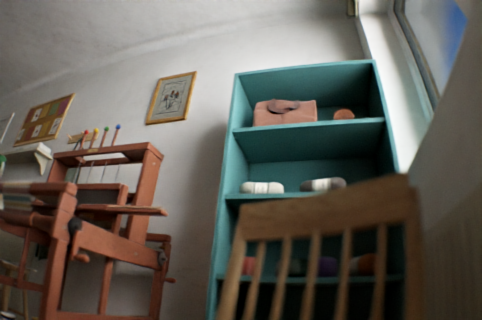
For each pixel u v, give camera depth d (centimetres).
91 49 226.1
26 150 186.4
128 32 209.8
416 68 115.2
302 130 112.2
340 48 163.6
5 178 213.0
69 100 224.2
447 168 55.2
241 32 196.2
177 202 146.6
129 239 103.0
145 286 129.9
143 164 117.4
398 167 90.0
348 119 108.1
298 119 120.1
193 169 153.1
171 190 151.1
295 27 183.3
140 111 187.6
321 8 178.6
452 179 52.4
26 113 251.3
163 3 184.9
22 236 112.8
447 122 53.5
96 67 237.2
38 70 248.7
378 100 110.3
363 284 91.7
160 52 213.9
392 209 39.5
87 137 191.4
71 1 177.0
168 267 128.0
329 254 112.5
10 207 86.5
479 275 26.2
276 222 53.9
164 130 172.5
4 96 288.9
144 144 120.7
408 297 30.5
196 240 134.0
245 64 178.9
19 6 173.0
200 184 147.6
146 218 115.0
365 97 134.5
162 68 202.8
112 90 210.5
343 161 129.1
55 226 69.9
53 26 197.9
